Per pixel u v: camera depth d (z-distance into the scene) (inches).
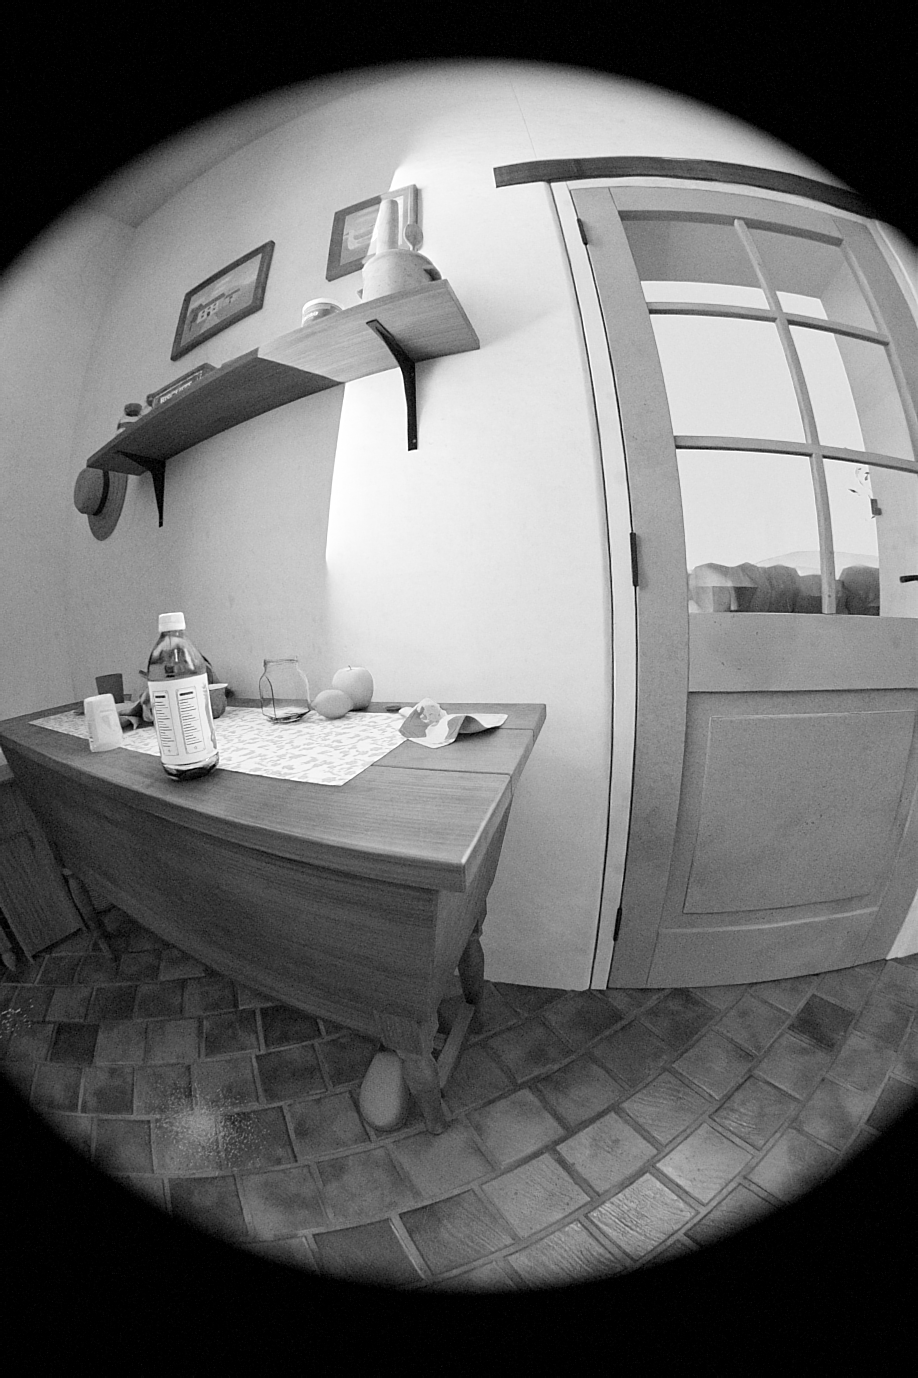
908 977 21.63
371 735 23.18
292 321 33.17
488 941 37.64
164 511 41.45
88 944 34.57
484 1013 33.90
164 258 37.48
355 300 31.04
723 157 16.61
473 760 18.63
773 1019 25.50
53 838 28.83
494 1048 29.46
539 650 32.00
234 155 30.67
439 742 21.37
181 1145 14.38
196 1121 17.31
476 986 29.84
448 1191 15.21
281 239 31.76
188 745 15.87
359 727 24.97
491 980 38.52
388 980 15.69
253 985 21.24
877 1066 14.63
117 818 18.65
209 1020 29.29
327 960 16.50
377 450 32.99
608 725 31.54
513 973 37.58
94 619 49.33
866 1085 13.55
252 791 15.47
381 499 33.58
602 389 27.40
